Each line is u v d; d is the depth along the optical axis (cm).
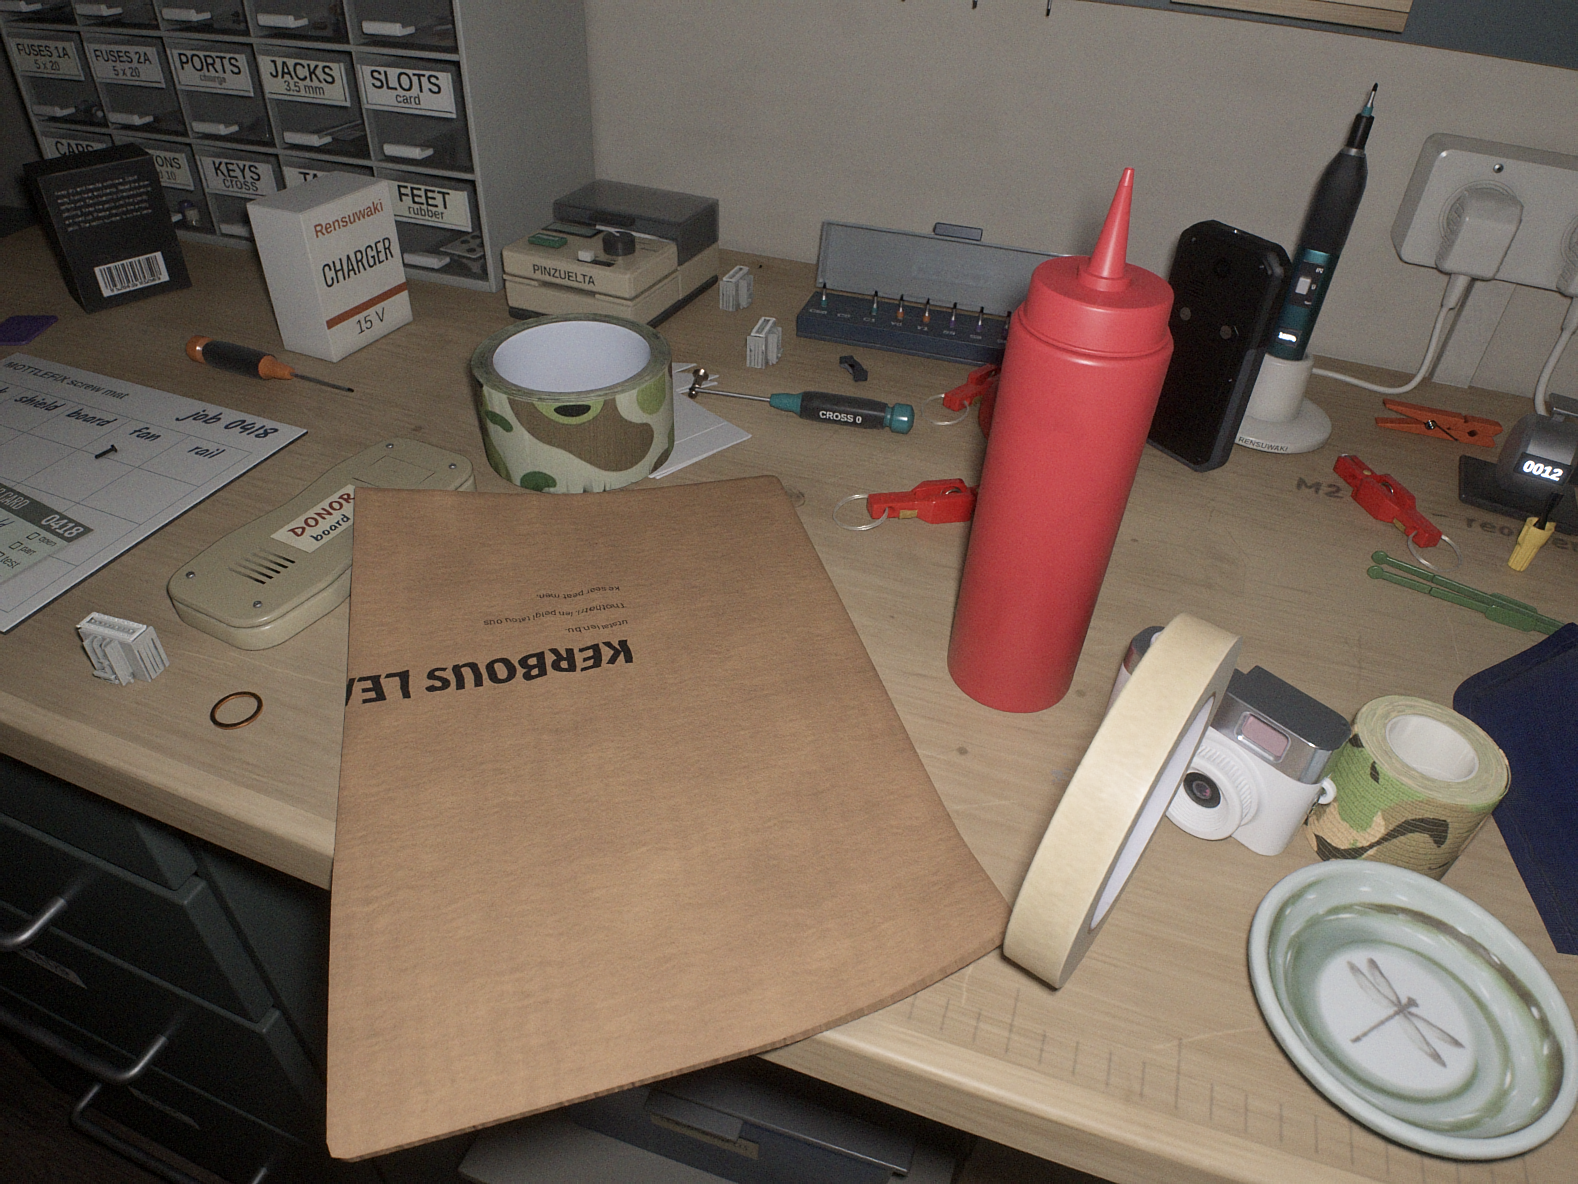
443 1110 27.0
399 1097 27.3
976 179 70.8
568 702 38.9
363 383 60.0
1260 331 49.1
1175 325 52.9
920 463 55.0
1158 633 36.1
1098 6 61.8
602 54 74.6
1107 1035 29.5
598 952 30.5
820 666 41.2
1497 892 33.8
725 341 66.3
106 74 71.1
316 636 42.0
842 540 49.0
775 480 52.1
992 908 30.6
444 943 30.6
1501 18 53.4
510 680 39.8
